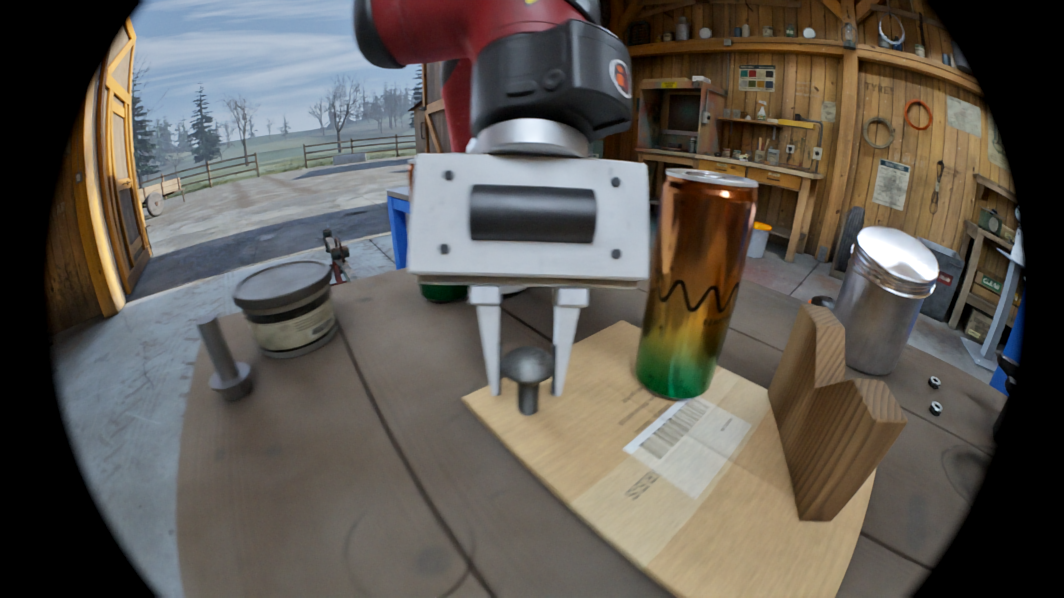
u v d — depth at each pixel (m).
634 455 0.184
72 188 1.235
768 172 2.832
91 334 1.442
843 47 2.076
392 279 0.420
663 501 0.155
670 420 0.208
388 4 0.205
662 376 0.217
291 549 0.122
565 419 0.212
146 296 2.089
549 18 0.180
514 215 0.183
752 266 2.768
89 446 0.679
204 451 0.161
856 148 2.478
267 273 0.281
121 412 0.949
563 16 0.182
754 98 3.149
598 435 0.199
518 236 0.191
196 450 0.160
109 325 1.599
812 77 2.578
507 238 0.193
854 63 2.101
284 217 4.563
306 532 0.132
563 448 0.190
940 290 1.746
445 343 0.295
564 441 0.195
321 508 0.147
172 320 1.767
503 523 0.151
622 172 0.201
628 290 0.397
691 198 0.171
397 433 0.201
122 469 0.697
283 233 3.705
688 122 3.712
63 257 1.300
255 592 0.095
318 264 0.301
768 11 2.624
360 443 0.191
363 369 0.258
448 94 0.737
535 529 0.148
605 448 0.190
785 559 0.114
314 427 0.198
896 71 1.855
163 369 1.303
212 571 0.095
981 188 1.440
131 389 1.105
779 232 3.045
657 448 0.188
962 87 1.281
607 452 0.187
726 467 0.171
